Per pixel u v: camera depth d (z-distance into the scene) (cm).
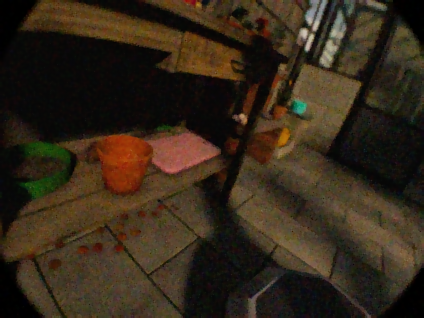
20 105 75.9
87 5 28.6
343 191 186.8
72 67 85.8
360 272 100.2
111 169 57.9
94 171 70.6
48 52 75.2
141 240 86.0
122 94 112.5
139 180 65.0
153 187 72.2
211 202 121.4
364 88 233.1
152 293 67.8
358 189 201.4
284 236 112.2
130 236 86.1
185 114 128.8
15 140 79.7
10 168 59.0
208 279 78.6
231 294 55.7
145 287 68.9
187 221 103.1
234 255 92.3
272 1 180.5
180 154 93.2
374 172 240.9
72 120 97.3
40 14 24.0
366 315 50.4
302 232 119.1
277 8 192.1
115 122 117.4
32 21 23.6
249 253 95.6
